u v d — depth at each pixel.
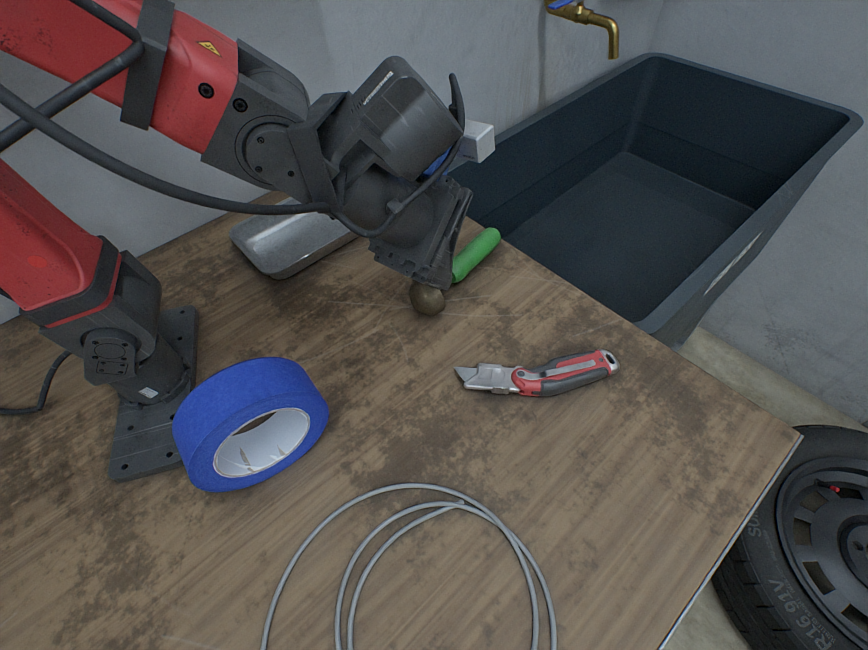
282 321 0.522
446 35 0.739
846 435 1.108
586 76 1.083
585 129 1.125
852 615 1.048
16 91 0.437
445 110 0.320
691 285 0.656
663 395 0.440
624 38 1.098
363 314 0.523
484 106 0.901
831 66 0.953
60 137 0.171
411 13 0.673
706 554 0.353
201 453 0.326
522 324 0.502
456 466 0.406
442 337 0.497
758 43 1.023
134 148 0.532
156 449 0.419
